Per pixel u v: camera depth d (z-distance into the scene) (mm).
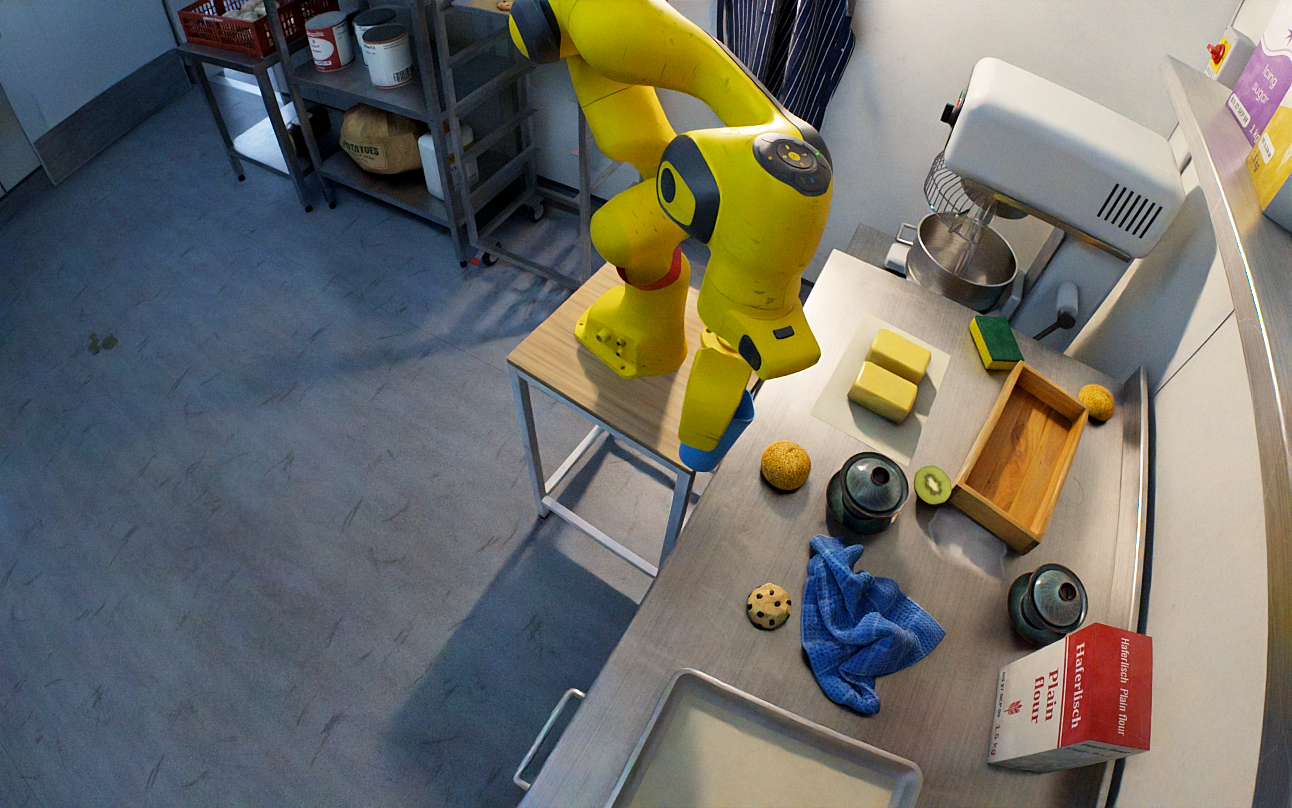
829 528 852
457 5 1538
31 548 1535
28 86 2258
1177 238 1084
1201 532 695
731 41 1712
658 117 893
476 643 1564
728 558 820
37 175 2603
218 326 2139
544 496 1687
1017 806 623
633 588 1686
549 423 1983
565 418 1998
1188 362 901
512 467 1883
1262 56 530
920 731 687
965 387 1013
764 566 815
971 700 709
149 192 2629
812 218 490
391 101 1897
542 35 740
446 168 2003
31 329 2074
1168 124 1232
